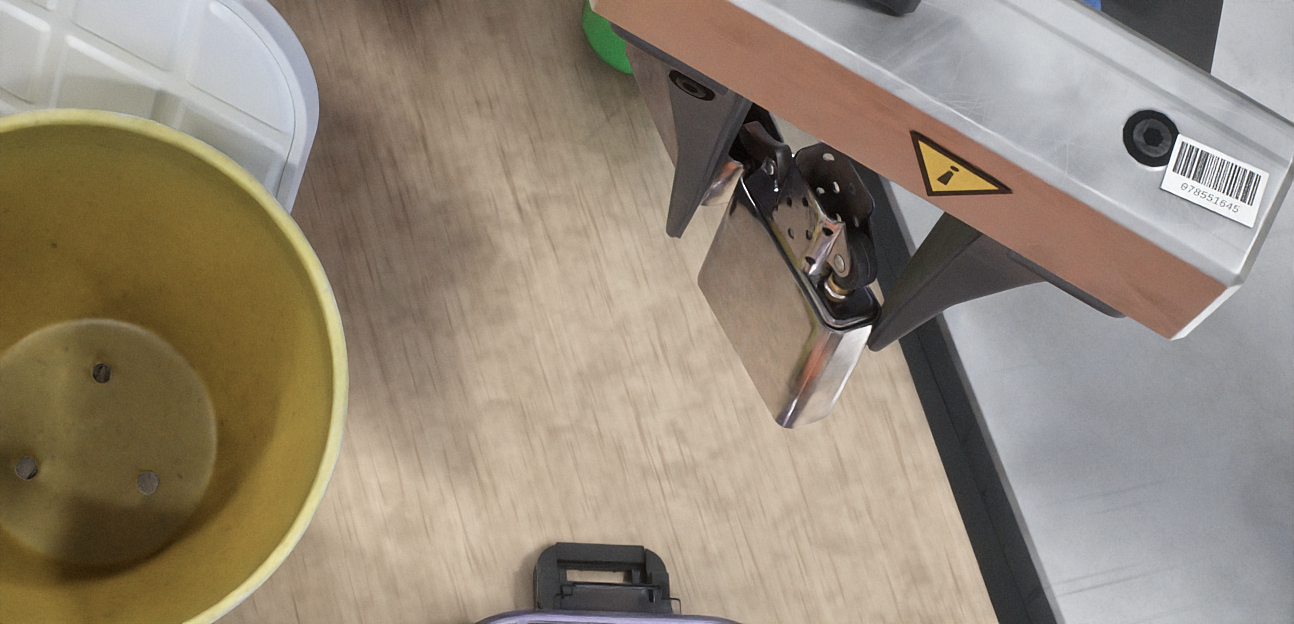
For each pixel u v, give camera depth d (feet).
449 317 2.173
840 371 1.800
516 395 2.154
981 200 1.257
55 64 1.854
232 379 1.936
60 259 1.915
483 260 2.201
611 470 2.141
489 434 2.135
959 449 2.464
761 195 1.788
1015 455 2.392
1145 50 1.236
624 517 2.125
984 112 1.214
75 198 1.862
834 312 1.754
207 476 1.951
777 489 2.161
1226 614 2.362
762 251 1.795
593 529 2.116
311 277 1.763
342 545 2.071
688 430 2.169
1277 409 2.464
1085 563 2.358
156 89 1.831
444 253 2.197
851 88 1.227
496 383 2.155
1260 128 1.235
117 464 1.947
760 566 2.129
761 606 2.114
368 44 2.270
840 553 2.147
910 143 1.244
